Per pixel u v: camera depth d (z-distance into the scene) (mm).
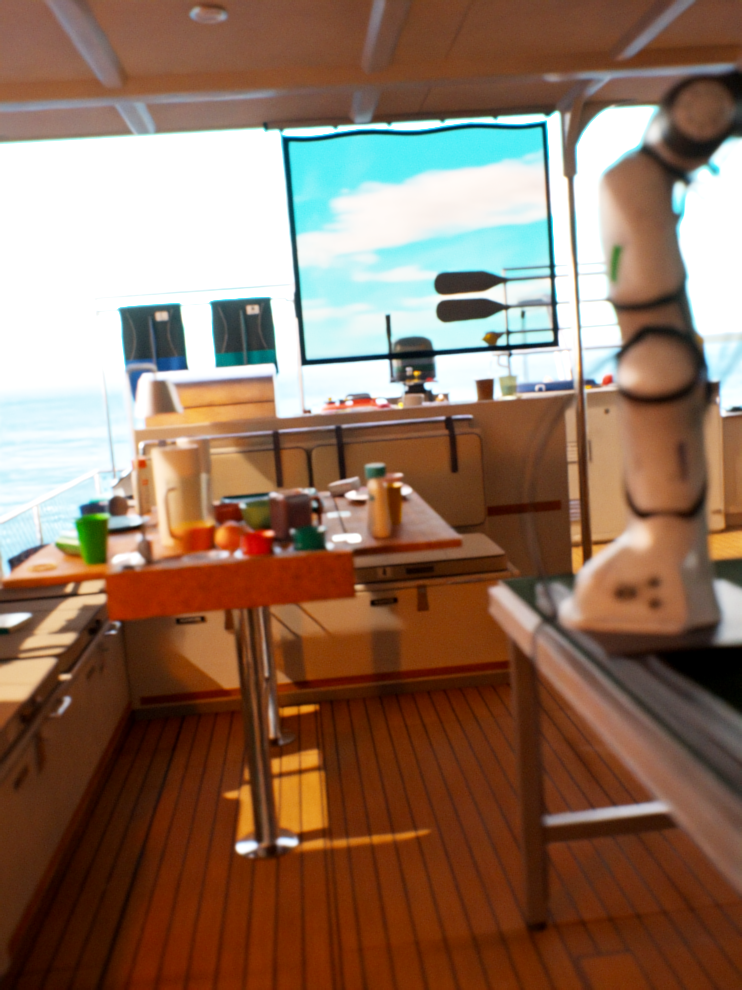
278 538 2197
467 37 2754
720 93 1160
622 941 1831
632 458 1294
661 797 996
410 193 3625
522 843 1872
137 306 5428
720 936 1823
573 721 2931
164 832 2413
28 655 2448
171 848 2328
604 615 1322
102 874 2230
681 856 2117
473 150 3574
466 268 3633
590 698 1211
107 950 1929
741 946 1789
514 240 3671
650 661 1175
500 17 2611
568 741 2784
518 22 2661
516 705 1818
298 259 3610
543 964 1780
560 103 3533
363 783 2609
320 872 2165
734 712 1097
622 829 1872
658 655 1317
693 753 996
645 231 1236
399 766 2701
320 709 3213
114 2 2307
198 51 2699
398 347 3662
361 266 3601
